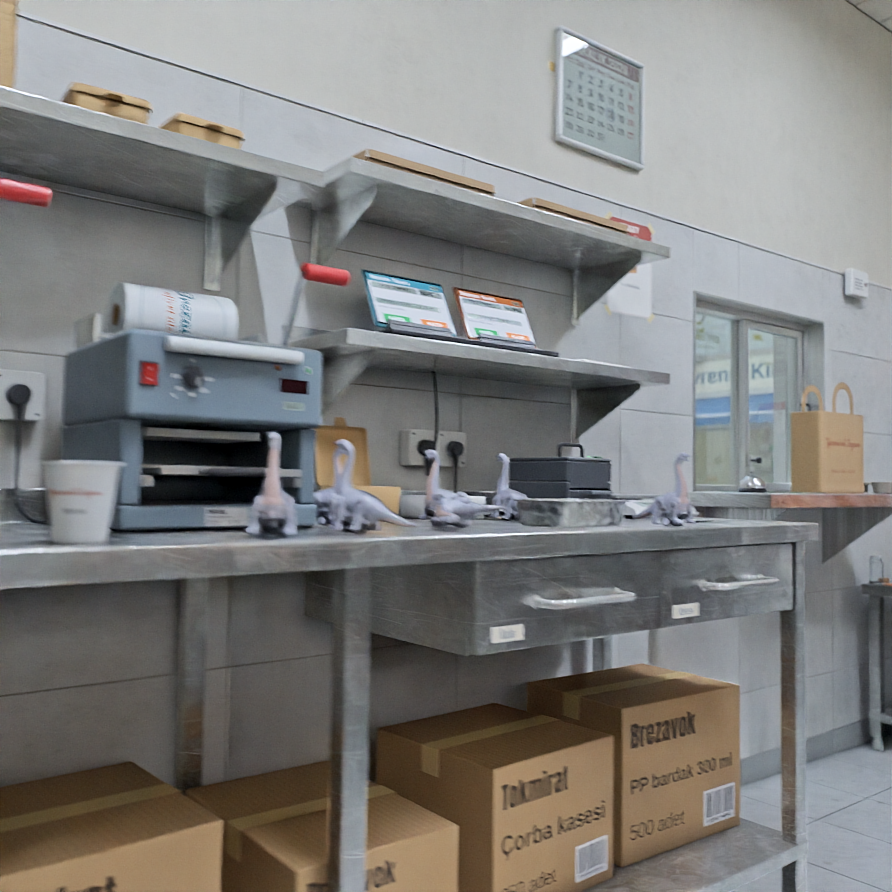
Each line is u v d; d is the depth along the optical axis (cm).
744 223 299.1
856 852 237.3
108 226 166.2
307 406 143.3
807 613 317.0
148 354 127.3
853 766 311.0
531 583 145.1
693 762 193.5
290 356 139.1
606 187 255.3
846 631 334.0
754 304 301.4
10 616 153.7
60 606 158.9
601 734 176.4
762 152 307.3
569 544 146.9
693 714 194.2
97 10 166.1
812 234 326.8
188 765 165.1
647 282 265.5
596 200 252.4
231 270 181.5
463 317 199.9
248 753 180.8
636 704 184.8
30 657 155.5
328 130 197.0
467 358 185.3
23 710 154.6
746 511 266.2
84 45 164.3
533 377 216.2
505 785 155.7
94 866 112.5
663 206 271.7
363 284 201.7
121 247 167.6
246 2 185.4
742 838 195.5
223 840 145.7
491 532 140.9
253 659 182.1
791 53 321.1
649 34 269.8
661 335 269.2
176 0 175.8
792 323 327.4
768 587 188.6
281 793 157.6
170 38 174.8
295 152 191.6
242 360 136.4
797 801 192.9
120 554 100.9
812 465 279.7
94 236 164.5
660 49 273.0
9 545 100.6
